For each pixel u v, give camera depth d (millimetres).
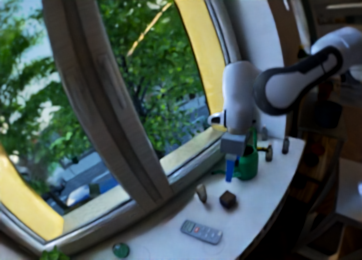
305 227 544
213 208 466
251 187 481
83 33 262
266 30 427
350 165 301
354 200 184
